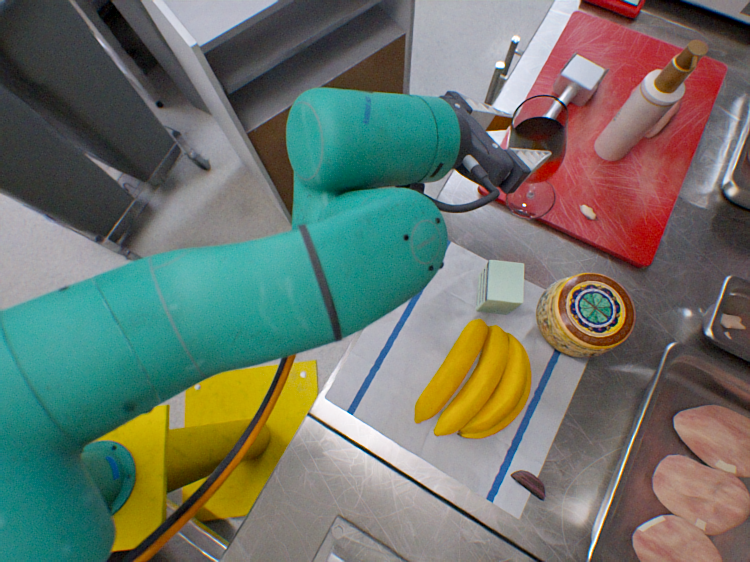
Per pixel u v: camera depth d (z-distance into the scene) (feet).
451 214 2.251
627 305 1.766
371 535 1.808
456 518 1.818
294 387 4.834
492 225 2.225
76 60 3.639
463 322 2.071
